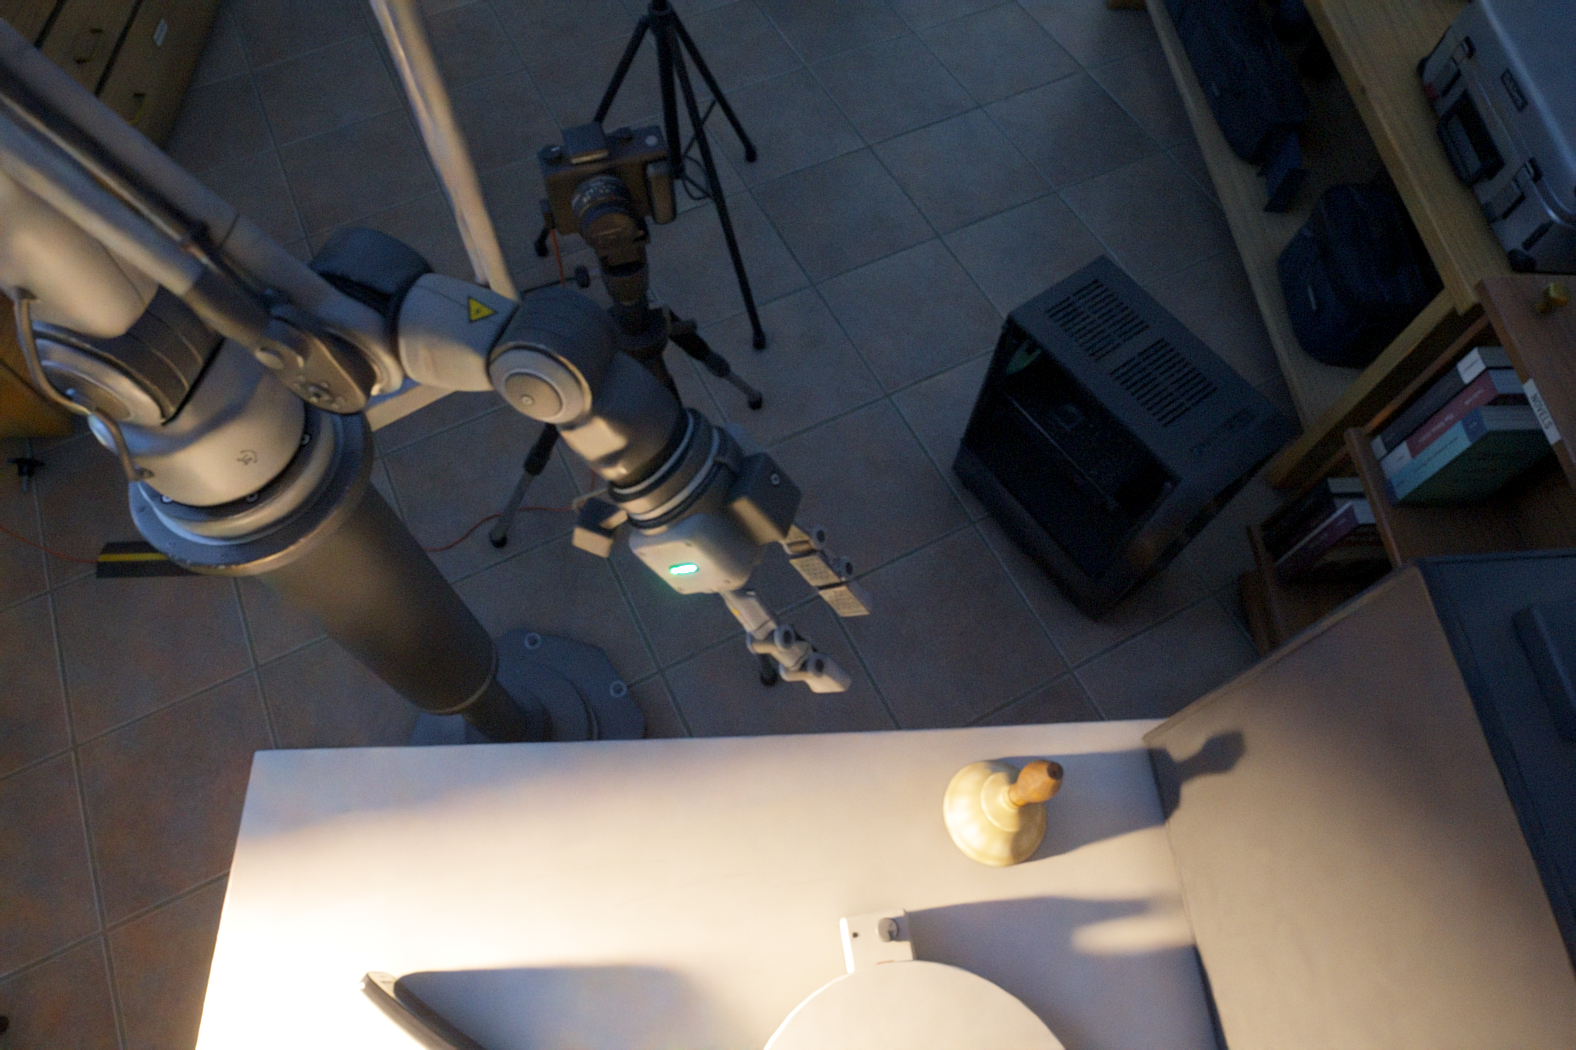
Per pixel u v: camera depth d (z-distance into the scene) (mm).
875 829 719
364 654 843
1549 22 1190
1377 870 471
